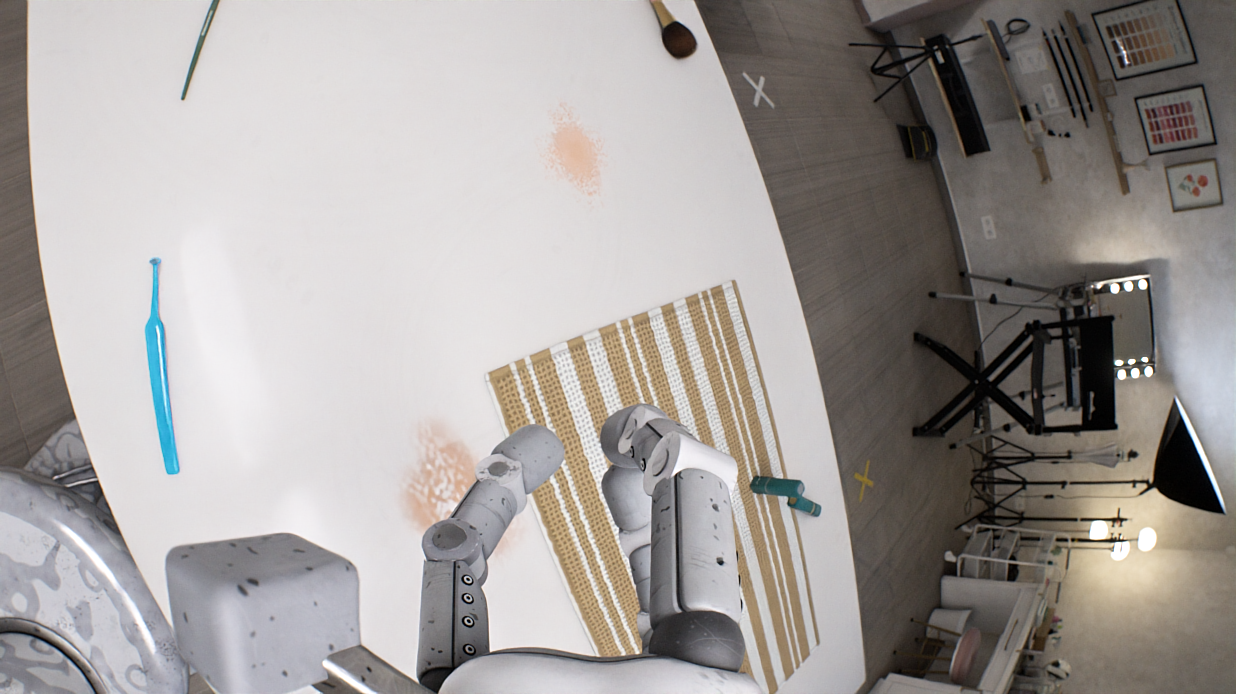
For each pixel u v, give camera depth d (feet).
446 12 1.619
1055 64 7.308
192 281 1.155
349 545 1.366
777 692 2.404
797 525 2.490
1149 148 6.380
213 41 1.148
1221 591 5.614
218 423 1.182
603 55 2.008
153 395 1.044
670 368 2.070
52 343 2.303
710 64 2.385
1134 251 7.402
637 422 0.565
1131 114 6.458
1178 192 6.141
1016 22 7.661
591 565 1.810
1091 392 6.111
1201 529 6.825
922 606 9.194
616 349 1.932
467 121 1.661
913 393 8.823
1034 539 9.633
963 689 6.688
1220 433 6.315
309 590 0.193
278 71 1.288
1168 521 7.592
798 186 7.059
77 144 0.906
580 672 0.298
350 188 1.434
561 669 0.297
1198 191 5.758
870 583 7.745
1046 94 7.843
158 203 1.087
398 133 1.523
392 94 1.511
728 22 6.587
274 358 1.290
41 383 2.230
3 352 2.030
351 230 1.435
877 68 8.910
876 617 7.919
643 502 0.643
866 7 9.245
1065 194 8.379
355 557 1.371
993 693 6.233
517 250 1.745
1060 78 7.358
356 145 1.445
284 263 1.317
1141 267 7.354
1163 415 7.524
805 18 7.952
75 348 0.928
